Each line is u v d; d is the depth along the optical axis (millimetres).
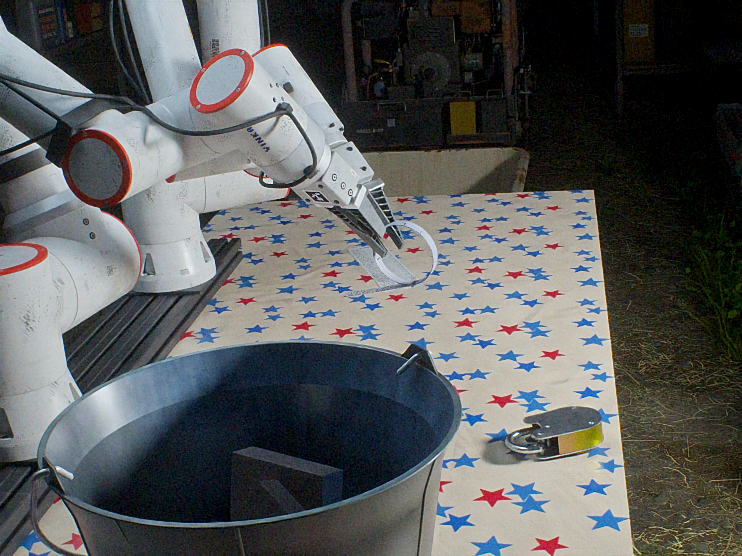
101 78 9313
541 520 1207
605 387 1497
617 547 1149
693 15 9073
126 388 1026
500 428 1412
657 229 4749
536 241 2091
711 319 3803
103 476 988
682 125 6494
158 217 1817
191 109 1249
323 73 9123
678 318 3833
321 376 1066
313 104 1518
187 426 1060
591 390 1492
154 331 1694
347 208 1381
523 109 5337
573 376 1537
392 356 1029
